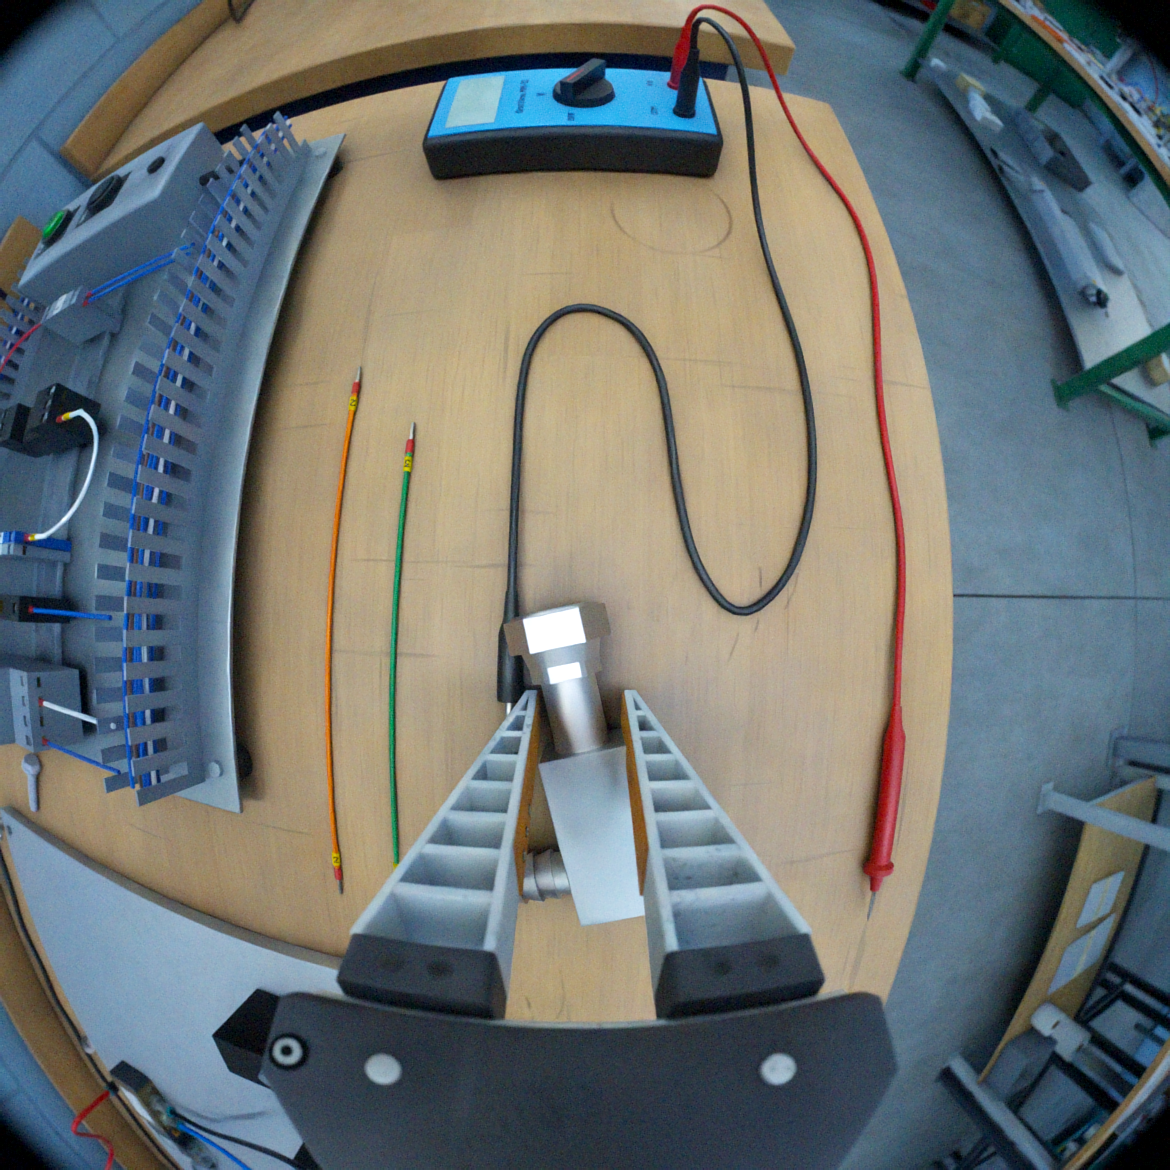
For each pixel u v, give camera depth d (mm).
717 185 217
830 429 207
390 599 205
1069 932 773
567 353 211
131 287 206
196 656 188
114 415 199
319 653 205
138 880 198
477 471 208
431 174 221
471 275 215
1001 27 1015
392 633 202
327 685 201
